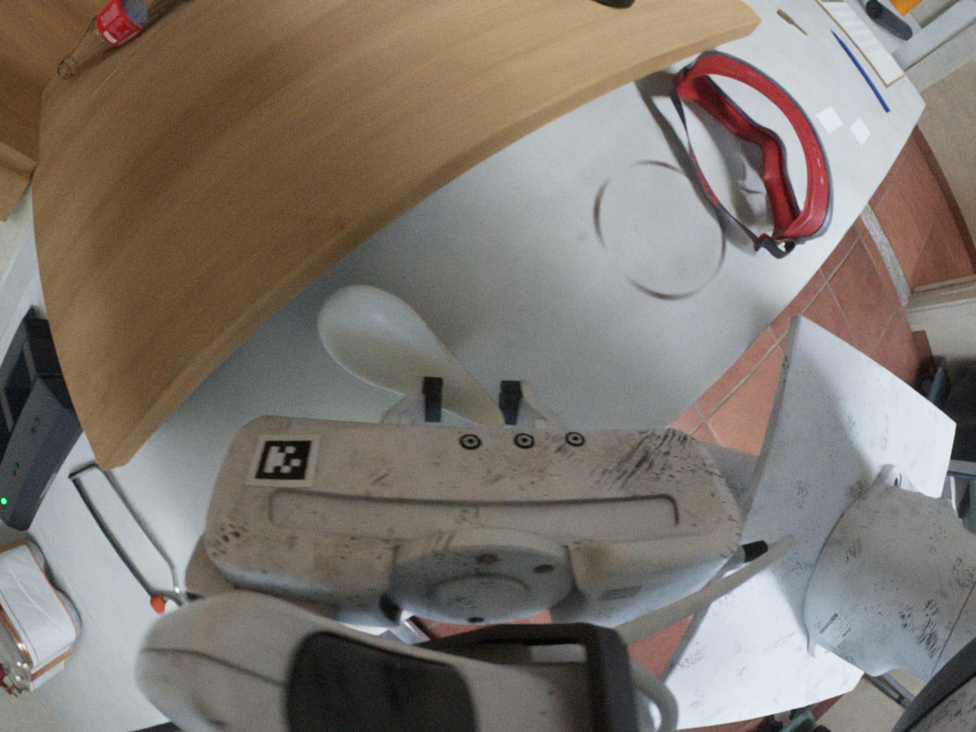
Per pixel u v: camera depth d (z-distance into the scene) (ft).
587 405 0.829
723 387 3.909
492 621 0.428
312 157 0.584
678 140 0.875
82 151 0.550
